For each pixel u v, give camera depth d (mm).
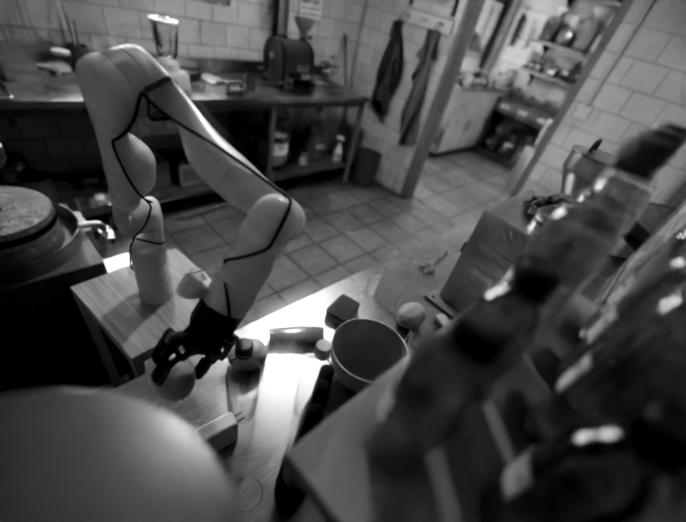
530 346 400
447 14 2745
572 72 4747
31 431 171
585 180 1002
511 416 321
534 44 4934
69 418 180
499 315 181
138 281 968
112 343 1359
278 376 806
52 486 154
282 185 3347
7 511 144
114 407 190
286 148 3000
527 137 5114
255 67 2844
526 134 5414
